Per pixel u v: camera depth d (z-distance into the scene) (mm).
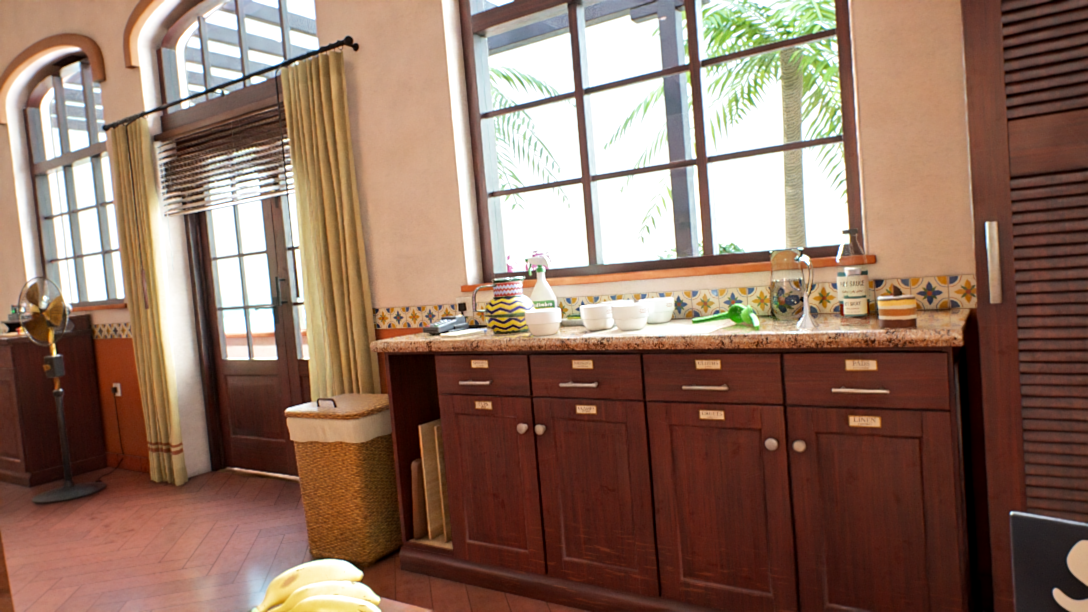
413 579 2675
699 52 2590
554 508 2343
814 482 1881
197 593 2715
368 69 3311
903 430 1753
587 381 2232
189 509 3806
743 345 1929
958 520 1723
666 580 2143
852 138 2318
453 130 3069
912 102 2120
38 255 5514
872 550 1818
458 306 3098
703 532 2066
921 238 2138
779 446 1923
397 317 3344
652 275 2605
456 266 3128
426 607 2438
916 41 2100
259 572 2867
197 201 4542
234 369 4485
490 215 3154
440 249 3169
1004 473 1645
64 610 2664
